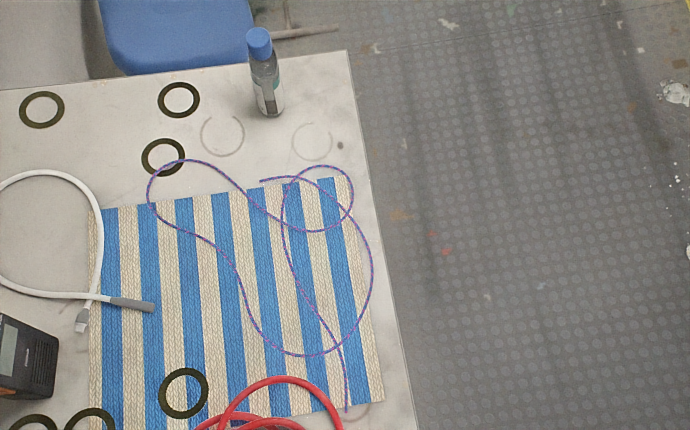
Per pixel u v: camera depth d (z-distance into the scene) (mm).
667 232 1818
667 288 1763
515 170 1886
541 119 1943
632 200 1851
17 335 626
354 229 754
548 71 2000
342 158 790
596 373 1685
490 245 1805
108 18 1142
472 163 1894
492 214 1838
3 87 944
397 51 2030
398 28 2060
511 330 1723
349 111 813
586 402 1660
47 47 1138
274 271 736
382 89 1983
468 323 1729
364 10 2084
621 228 1822
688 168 1884
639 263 1787
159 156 791
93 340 710
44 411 689
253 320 713
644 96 1966
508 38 2043
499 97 1971
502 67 2007
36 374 659
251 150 794
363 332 711
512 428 1638
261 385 685
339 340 708
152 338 710
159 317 718
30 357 648
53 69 1146
